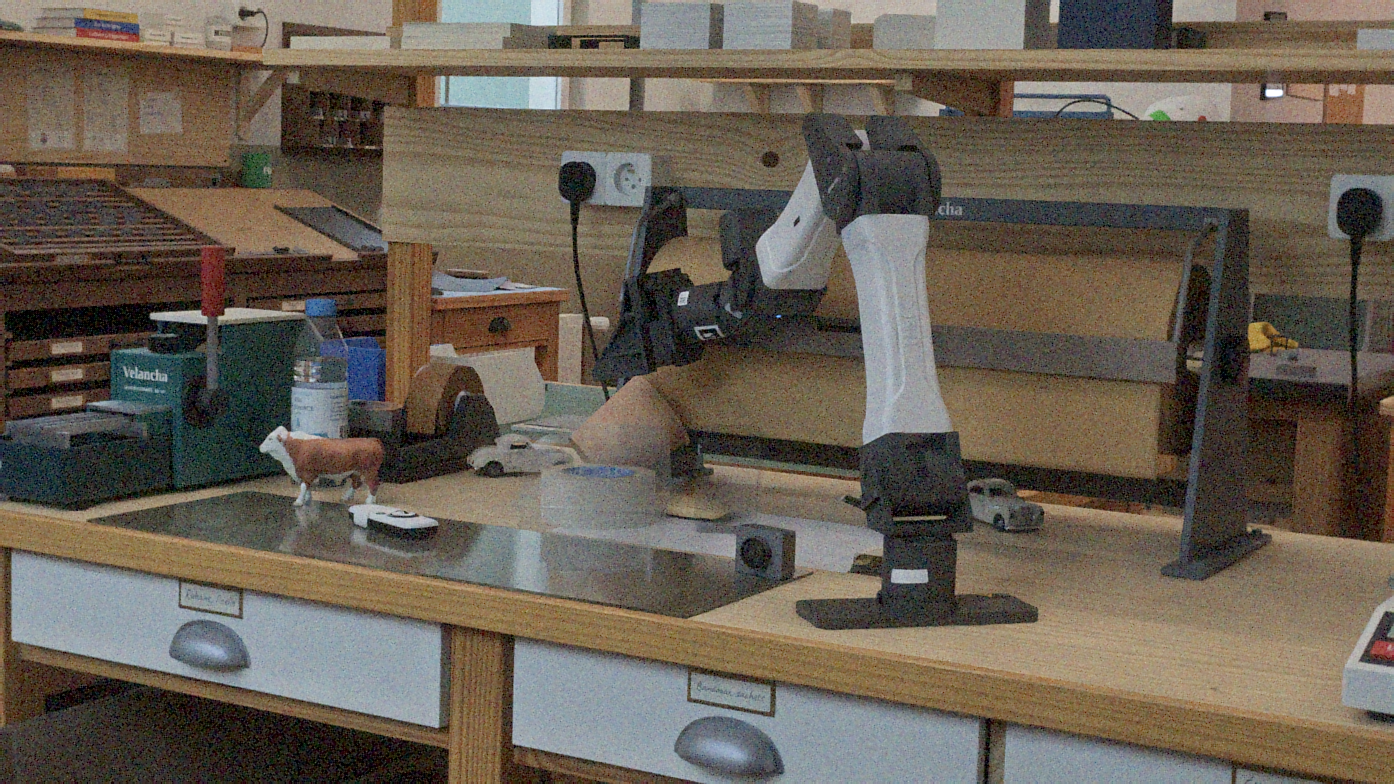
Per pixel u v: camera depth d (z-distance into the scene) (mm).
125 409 2176
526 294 5771
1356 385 2071
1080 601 1809
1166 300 1977
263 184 5469
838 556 1980
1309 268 2116
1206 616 1764
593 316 7199
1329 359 4408
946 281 2096
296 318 2353
